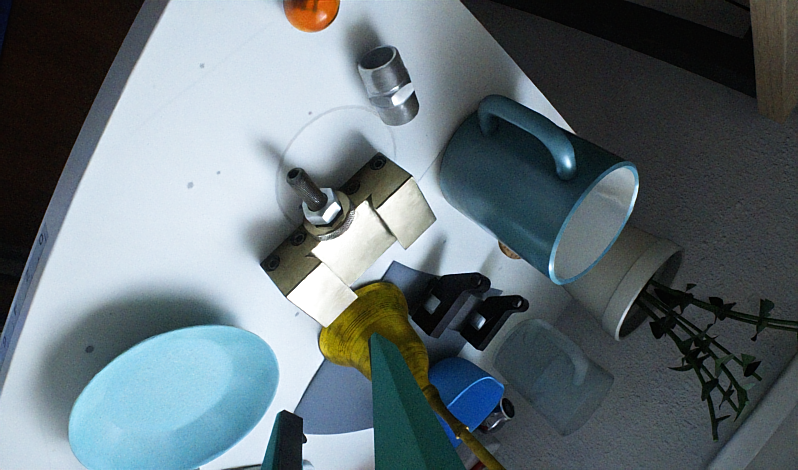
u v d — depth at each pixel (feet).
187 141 0.680
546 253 0.875
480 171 0.954
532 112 0.803
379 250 0.963
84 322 0.710
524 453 1.965
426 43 0.857
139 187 0.667
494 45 0.963
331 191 0.831
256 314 0.939
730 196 1.735
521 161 0.905
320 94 0.780
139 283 0.743
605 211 1.036
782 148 1.658
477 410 1.616
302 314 1.021
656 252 1.451
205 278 0.821
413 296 1.233
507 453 2.005
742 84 1.581
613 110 2.071
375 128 0.888
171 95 0.631
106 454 0.810
